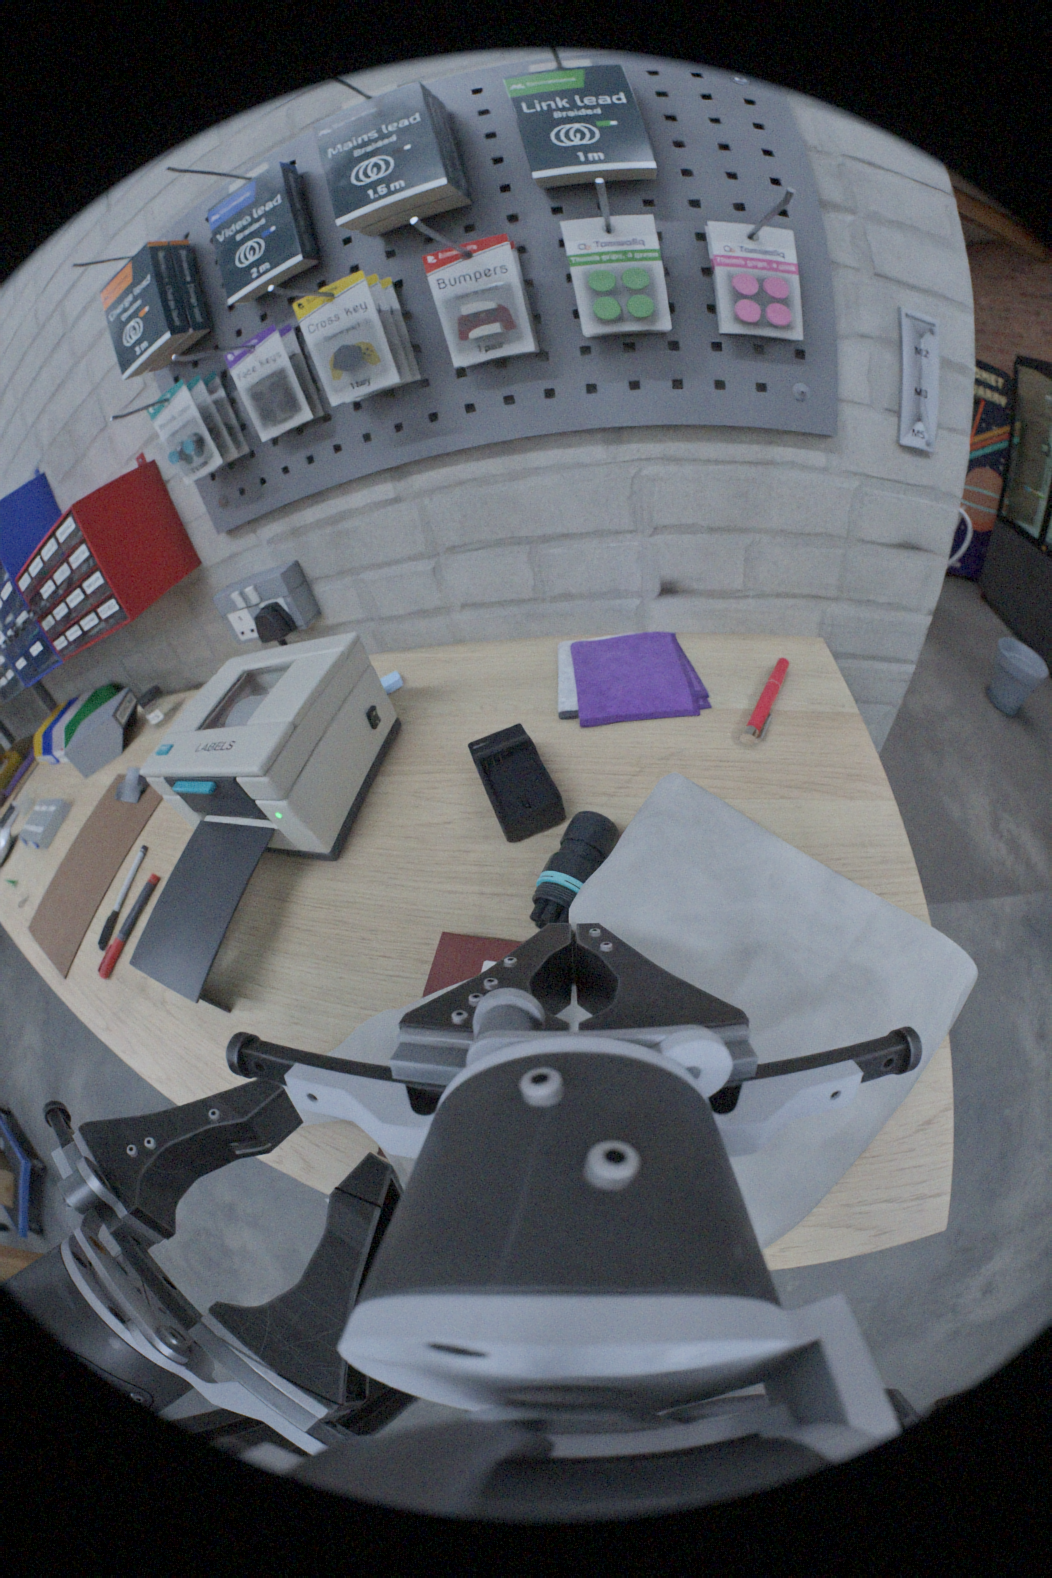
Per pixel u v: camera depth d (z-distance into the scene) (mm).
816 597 431
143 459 350
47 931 358
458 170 113
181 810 355
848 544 373
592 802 364
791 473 335
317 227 155
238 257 146
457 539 456
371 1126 75
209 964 256
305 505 428
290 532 457
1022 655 1326
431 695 499
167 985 247
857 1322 340
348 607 542
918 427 243
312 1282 57
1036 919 858
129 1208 52
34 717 917
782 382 258
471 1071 71
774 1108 71
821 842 302
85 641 461
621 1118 51
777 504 363
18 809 609
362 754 397
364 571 499
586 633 529
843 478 321
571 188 139
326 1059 92
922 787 1287
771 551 405
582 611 506
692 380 280
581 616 512
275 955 314
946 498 290
